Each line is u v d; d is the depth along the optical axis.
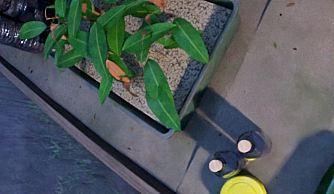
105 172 1.576
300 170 0.387
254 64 0.444
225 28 0.408
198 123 0.481
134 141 0.540
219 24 0.431
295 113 0.402
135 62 0.503
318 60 0.393
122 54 0.521
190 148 0.483
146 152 0.526
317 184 0.373
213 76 0.477
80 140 0.565
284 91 0.415
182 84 0.450
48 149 1.854
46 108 0.635
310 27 0.403
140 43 0.419
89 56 0.454
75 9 0.472
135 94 0.454
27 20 0.664
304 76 0.401
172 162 0.497
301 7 0.413
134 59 0.505
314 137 0.384
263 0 0.447
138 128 0.538
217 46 0.411
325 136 0.376
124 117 0.558
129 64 0.510
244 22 0.459
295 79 0.408
